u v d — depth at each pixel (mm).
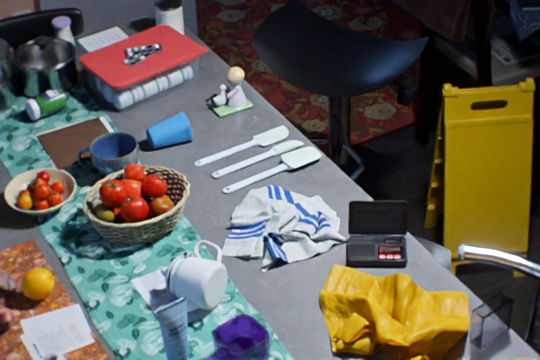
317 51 3453
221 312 2355
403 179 4218
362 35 3523
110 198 2488
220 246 2523
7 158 2807
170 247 2523
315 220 2535
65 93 3032
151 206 2531
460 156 3568
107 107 2977
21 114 2962
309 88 3356
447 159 3566
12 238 2561
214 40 5041
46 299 2395
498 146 3567
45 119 2940
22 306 2379
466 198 3628
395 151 4358
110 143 2759
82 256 2505
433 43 4134
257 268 2462
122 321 2340
